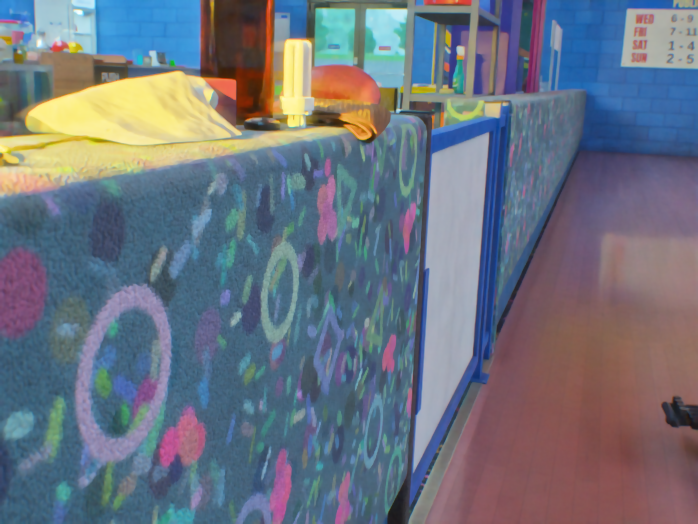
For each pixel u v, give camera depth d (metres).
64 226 0.493
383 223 1.240
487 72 4.626
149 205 0.584
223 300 0.720
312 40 13.541
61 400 0.508
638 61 12.096
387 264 1.291
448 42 5.182
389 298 1.328
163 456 0.643
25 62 7.581
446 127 1.866
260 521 0.864
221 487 0.757
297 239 0.885
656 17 11.906
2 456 0.460
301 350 0.935
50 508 0.508
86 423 0.536
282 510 0.928
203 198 0.664
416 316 1.557
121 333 0.566
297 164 0.862
